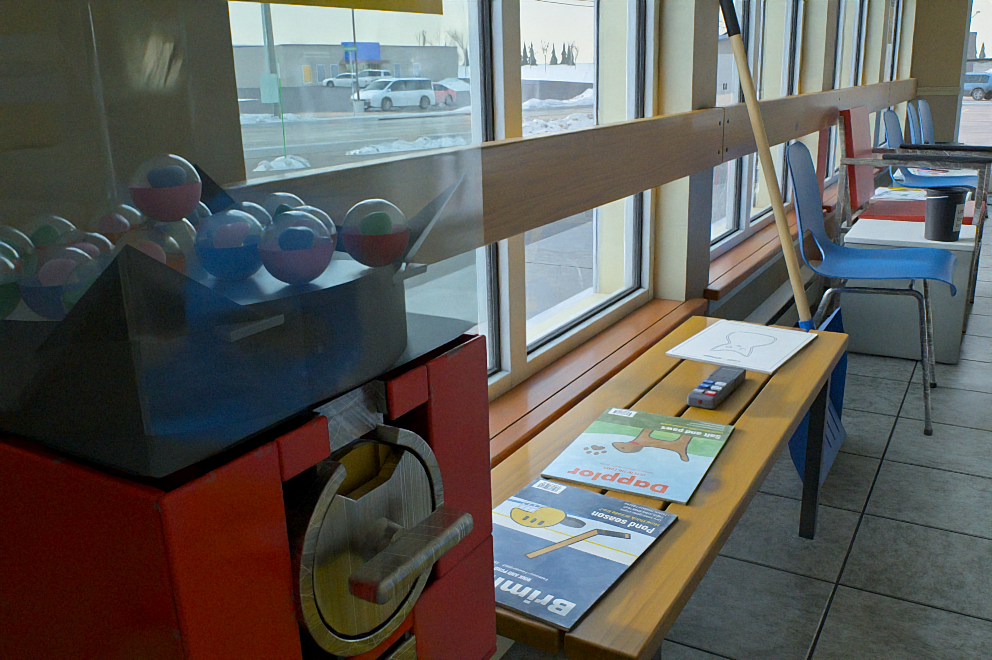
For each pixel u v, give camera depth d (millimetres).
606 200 1568
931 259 2536
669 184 2144
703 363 1661
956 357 2889
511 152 1251
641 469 1218
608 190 1570
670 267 2201
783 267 3172
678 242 2173
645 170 1715
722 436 1319
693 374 1603
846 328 3042
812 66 3389
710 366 1643
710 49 2135
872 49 4704
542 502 1133
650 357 1704
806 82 3416
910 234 2968
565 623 882
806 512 1852
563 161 1399
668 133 1802
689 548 1023
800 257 3423
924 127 5559
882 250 2671
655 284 2235
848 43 4757
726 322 1901
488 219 1220
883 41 4722
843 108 3573
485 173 1197
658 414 1410
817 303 3505
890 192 3913
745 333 1819
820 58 3366
